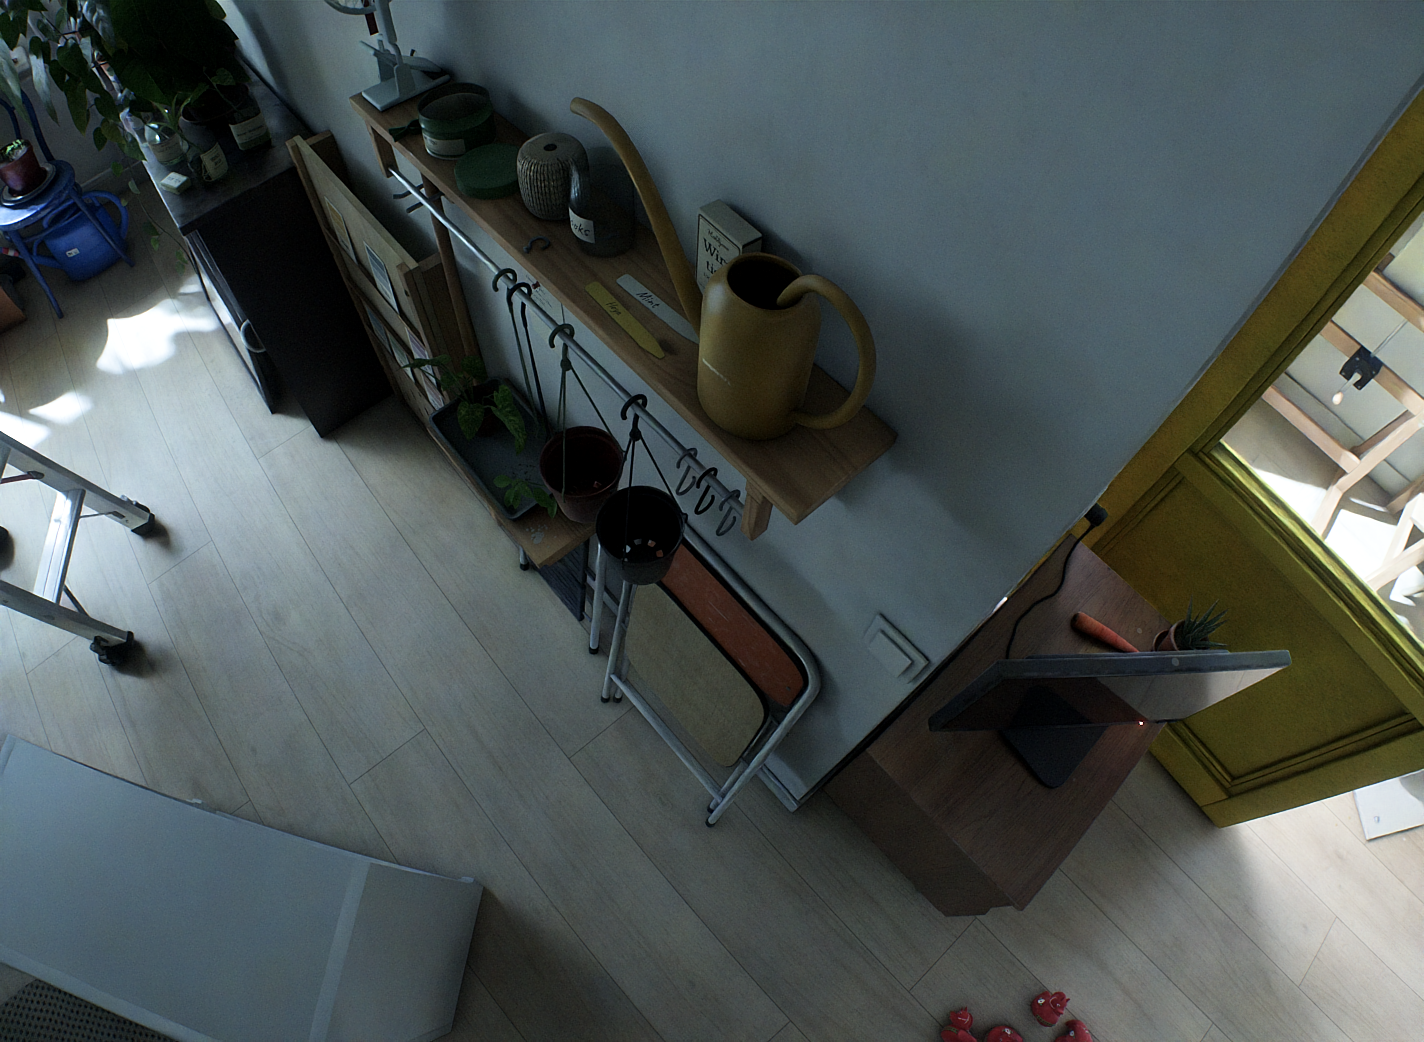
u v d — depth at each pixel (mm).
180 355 2485
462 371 1480
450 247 1266
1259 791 1553
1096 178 376
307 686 1904
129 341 2520
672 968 1598
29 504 2149
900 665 870
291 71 1591
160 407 2364
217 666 1916
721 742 1456
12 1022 1382
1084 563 1487
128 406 2364
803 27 469
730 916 1661
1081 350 451
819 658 1097
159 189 1599
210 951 930
